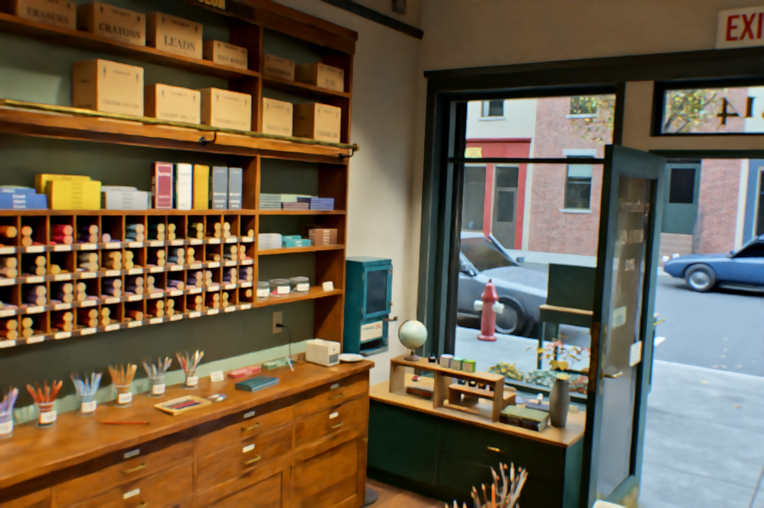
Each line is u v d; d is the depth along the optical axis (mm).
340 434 3585
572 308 6228
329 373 3458
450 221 4938
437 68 4610
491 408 4139
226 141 3027
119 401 2793
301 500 3376
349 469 3691
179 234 2914
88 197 2552
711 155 3693
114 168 2811
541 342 6293
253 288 3248
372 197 4377
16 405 2560
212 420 2839
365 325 3877
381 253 4515
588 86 4118
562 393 3818
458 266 5116
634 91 3900
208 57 2983
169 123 2660
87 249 2609
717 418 5923
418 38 4637
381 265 4082
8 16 2221
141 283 2734
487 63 4402
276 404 3155
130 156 2867
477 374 3946
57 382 2686
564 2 4100
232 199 3173
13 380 2542
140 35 2658
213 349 3338
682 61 3735
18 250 2313
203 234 2976
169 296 2972
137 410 2777
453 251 5041
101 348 2833
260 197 3302
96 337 2809
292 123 3625
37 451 2319
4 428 2412
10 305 2346
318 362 3613
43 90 2541
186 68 2998
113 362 2885
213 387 3136
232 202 3175
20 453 2296
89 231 2536
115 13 2565
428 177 4677
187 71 3069
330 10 3885
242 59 3101
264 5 3103
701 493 4368
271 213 3298
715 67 3645
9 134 2454
